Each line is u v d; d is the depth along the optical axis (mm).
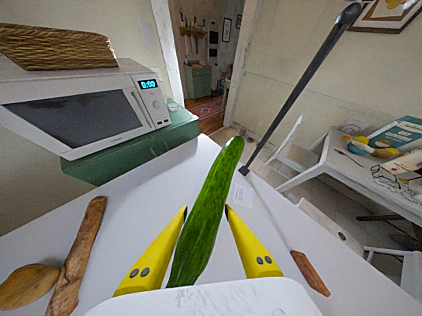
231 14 2446
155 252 68
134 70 431
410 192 625
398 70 754
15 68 312
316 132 1278
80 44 335
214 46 2610
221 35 2572
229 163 185
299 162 1098
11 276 250
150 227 393
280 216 467
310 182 1479
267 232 422
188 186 514
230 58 3197
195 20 1975
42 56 305
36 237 344
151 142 603
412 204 572
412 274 618
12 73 287
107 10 483
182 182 525
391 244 1070
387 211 1185
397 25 680
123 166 566
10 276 250
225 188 158
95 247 343
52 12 405
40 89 284
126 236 369
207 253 112
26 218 717
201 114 2425
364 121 979
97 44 358
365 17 736
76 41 328
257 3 987
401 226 1167
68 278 275
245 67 1422
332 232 654
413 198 594
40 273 260
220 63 3042
